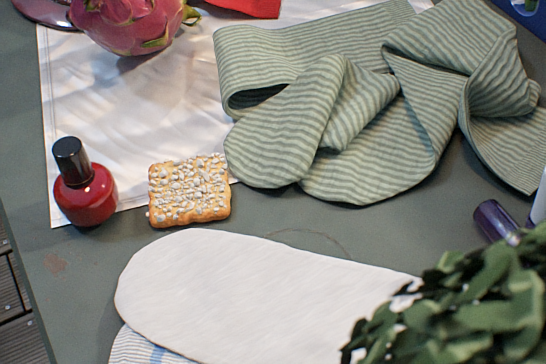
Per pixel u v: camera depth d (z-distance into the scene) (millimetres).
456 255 166
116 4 494
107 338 416
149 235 461
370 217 458
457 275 158
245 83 509
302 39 563
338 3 602
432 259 435
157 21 523
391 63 532
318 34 568
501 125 495
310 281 428
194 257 445
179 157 501
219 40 551
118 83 556
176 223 461
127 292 426
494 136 489
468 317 124
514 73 483
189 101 537
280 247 444
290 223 460
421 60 533
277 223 460
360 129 486
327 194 467
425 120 481
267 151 484
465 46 520
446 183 472
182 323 409
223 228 461
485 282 134
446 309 134
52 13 608
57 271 448
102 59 576
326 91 489
